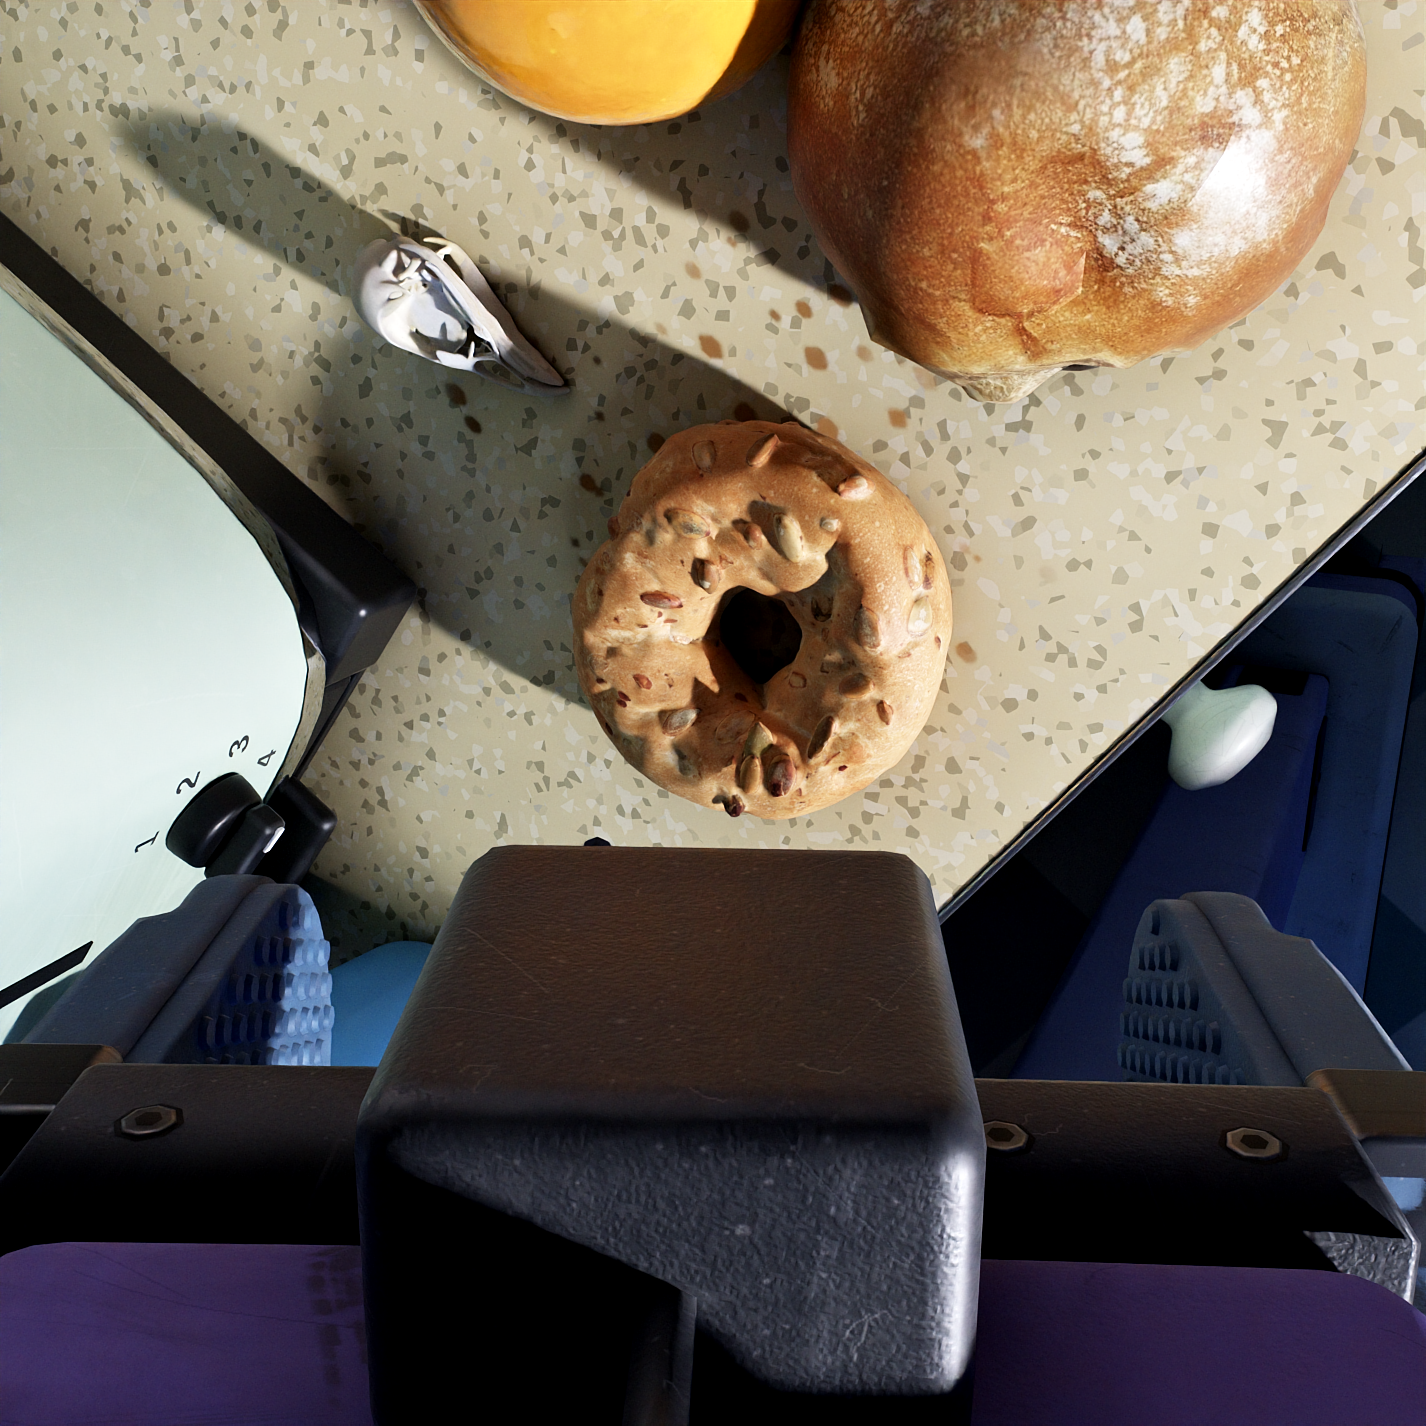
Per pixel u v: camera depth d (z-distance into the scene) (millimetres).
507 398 384
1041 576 345
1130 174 262
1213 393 320
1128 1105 122
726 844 396
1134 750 1279
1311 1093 124
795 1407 85
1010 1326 98
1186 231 267
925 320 292
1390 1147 129
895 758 352
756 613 374
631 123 307
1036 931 1358
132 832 352
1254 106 258
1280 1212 110
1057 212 271
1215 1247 108
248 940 164
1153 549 334
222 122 394
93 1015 147
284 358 407
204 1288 100
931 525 351
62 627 327
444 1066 84
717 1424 85
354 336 396
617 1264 82
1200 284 276
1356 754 1010
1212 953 163
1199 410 322
